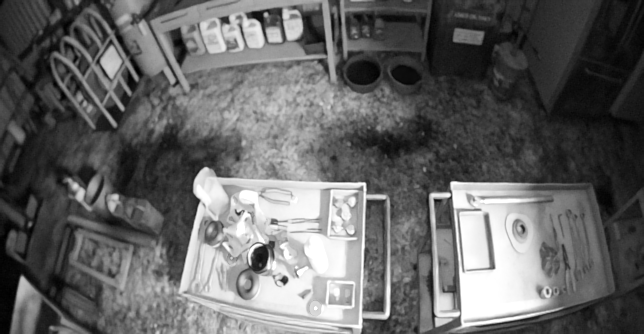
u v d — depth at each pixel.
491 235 0.900
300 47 2.547
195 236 1.082
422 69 2.386
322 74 2.648
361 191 1.111
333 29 2.615
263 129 2.418
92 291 1.839
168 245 1.996
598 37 1.284
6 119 3.227
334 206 1.091
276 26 2.466
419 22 2.660
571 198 0.912
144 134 2.658
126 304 1.774
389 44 2.541
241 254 1.046
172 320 1.704
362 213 1.066
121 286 1.809
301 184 1.124
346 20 2.781
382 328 1.563
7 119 3.259
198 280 1.001
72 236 2.084
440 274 1.216
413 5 2.193
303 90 2.577
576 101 1.795
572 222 0.863
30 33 2.882
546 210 0.917
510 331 1.386
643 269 0.884
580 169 1.787
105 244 2.062
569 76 1.643
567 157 1.867
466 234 0.939
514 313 0.772
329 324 0.853
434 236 0.925
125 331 1.665
